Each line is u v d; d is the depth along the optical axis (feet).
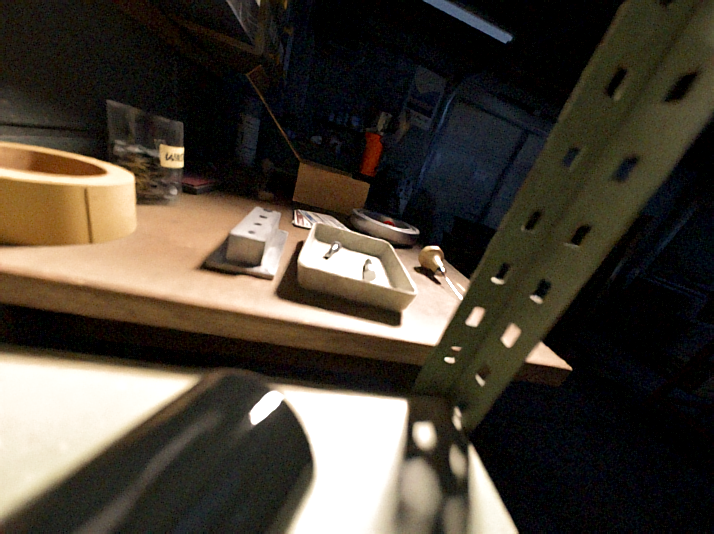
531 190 0.514
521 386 5.690
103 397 0.490
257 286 0.749
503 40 7.112
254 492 0.253
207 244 0.892
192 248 0.835
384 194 11.753
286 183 2.649
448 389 0.756
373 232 1.621
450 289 1.233
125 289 0.576
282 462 0.288
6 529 0.182
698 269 13.688
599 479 4.075
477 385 0.667
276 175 2.812
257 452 0.275
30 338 0.737
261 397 0.322
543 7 7.559
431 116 11.441
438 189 12.855
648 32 0.418
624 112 0.469
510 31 6.875
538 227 0.553
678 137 0.398
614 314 10.078
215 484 0.236
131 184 0.756
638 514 3.727
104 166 0.804
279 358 0.991
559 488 3.721
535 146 12.479
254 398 0.318
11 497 0.348
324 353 1.006
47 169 0.770
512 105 11.635
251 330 0.654
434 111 11.368
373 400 0.675
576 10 7.286
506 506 3.267
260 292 0.726
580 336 9.705
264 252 0.814
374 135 2.518
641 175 0.432
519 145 12.272
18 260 0.557
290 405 0.338
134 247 0.738
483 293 0.614
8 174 0.553
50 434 0.419
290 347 0.973
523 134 12.077
